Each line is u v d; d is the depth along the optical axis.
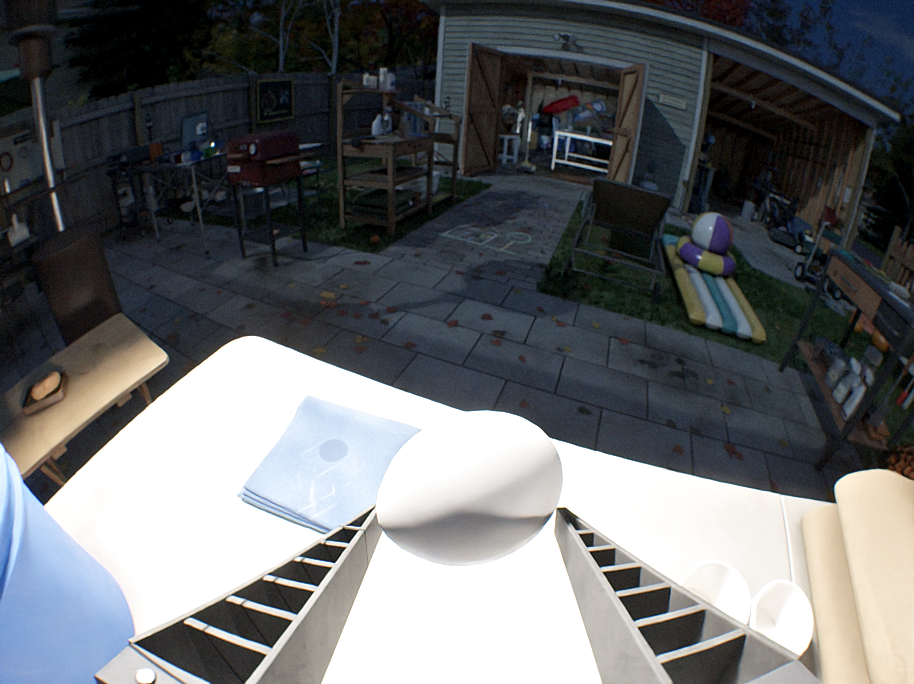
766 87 4.256
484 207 4.021
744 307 2.265
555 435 1.429
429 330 1.985
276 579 0.081
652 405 1.582
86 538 0.251
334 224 3.348
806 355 1.552
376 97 8.105
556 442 0.465
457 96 5.657
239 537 0.319
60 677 0.086
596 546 0.115
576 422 1.490
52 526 0.159
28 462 0.352
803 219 5.290
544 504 0.127
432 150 3.247
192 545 0.296
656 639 0.060
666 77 4.200
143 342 0.683
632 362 1.848
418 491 0.123
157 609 0.223
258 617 0.065
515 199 4.440
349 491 0.383
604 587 0.080
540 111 10.667
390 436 0.445
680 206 5.144
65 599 0.125
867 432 1.007
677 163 4.832
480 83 4.849
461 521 0.117
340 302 2.169
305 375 0.542
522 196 4.611
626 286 2.616
